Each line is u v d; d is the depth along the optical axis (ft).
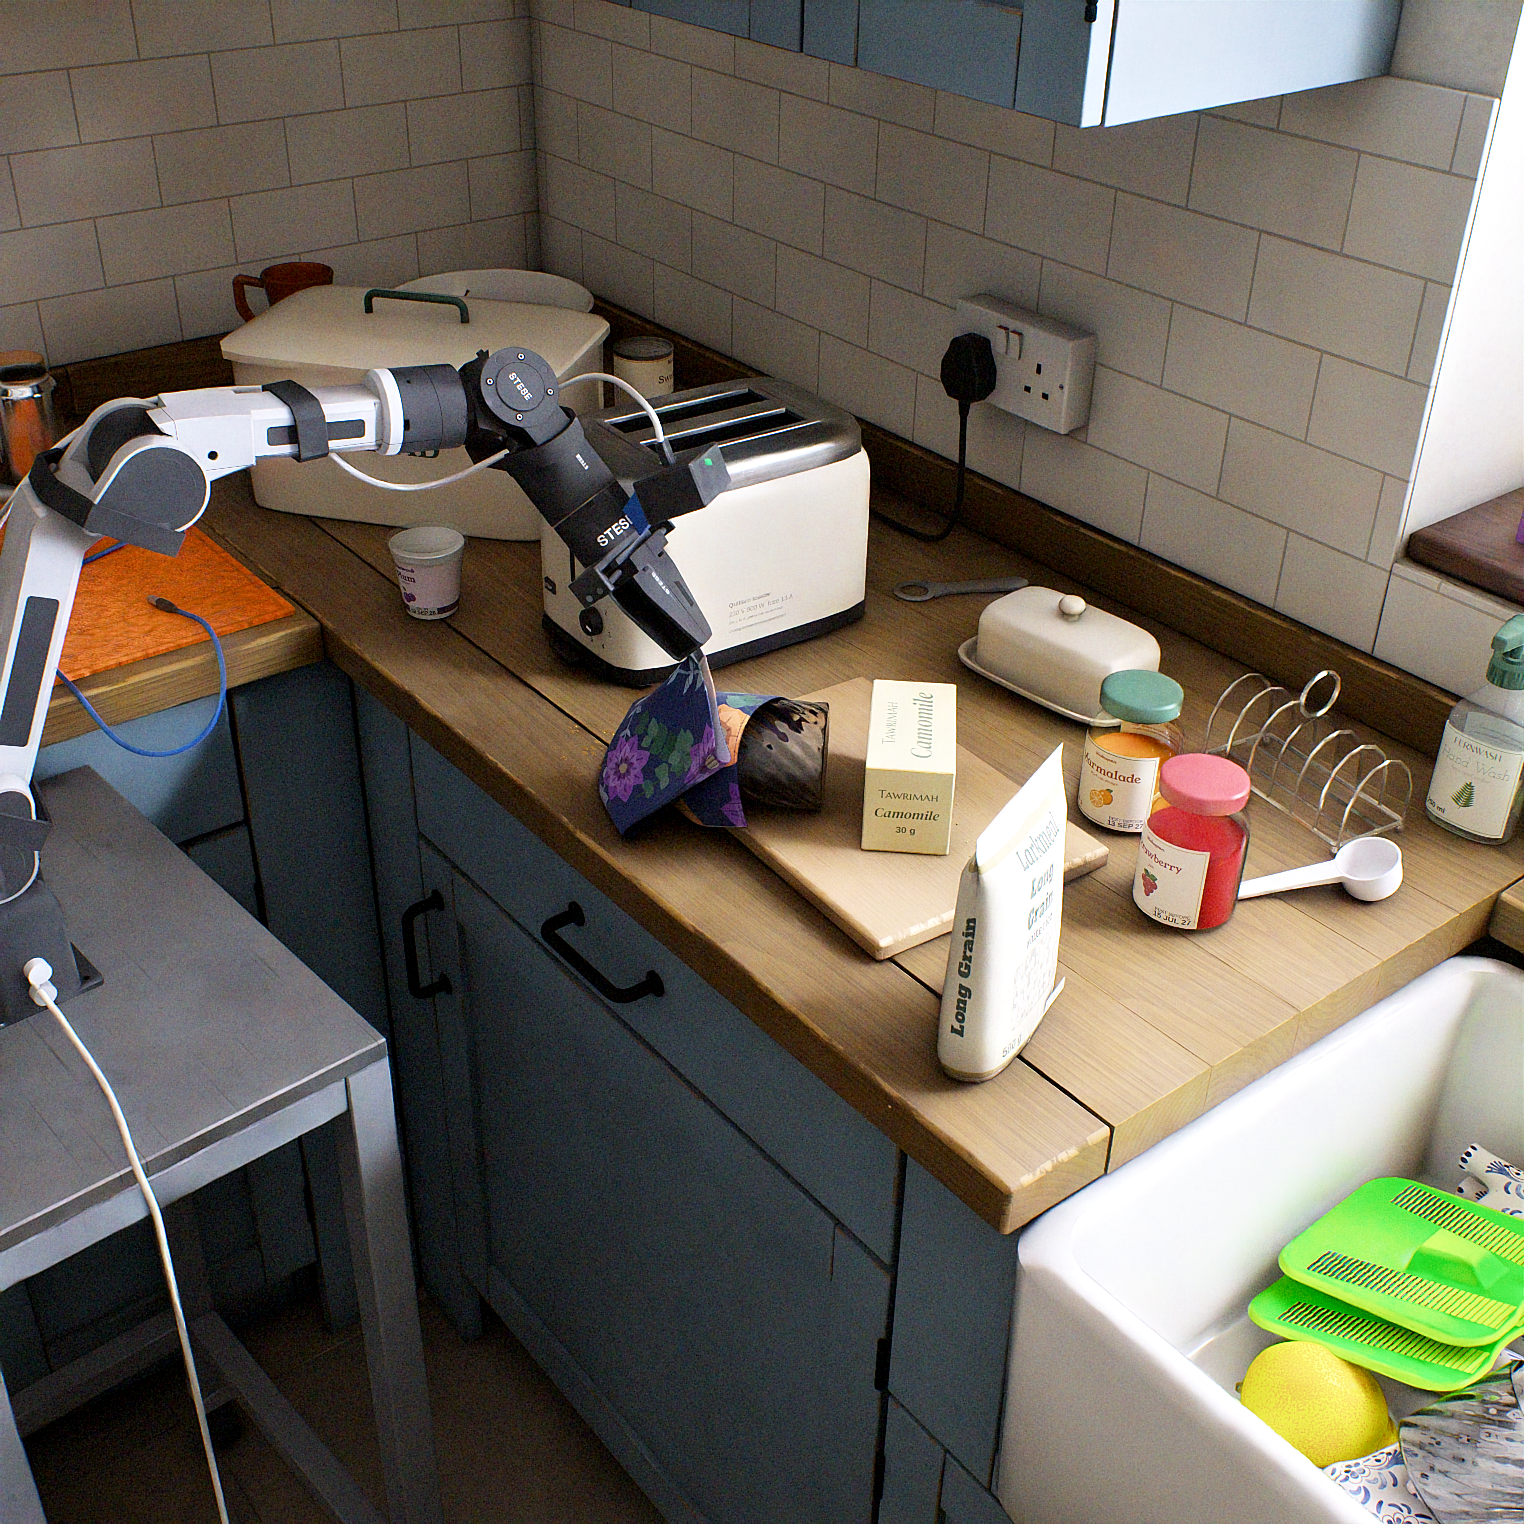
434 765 5.299
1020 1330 3.558
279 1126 3.992
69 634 5.197
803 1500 4.946
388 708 5.132
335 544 5.770
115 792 4.938
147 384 6.766
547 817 4.521
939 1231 3.887
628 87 6.739
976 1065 3.618
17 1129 3.832
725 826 4.302
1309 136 4.516
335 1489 5.532
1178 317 5.024
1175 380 5.104
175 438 3.752
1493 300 4.473
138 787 5.312
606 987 4.550
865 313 6.074
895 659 5.191
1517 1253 3.943
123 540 3.735
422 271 7.311
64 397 6.593
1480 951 4.922
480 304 5.955
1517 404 4.774
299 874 5.818
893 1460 4.388
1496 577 4.520
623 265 7.143
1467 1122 4.429
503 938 5.301
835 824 4.359
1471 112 4.160
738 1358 4.990
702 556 4.868
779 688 5.036
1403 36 4.262
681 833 4.420
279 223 6.850
